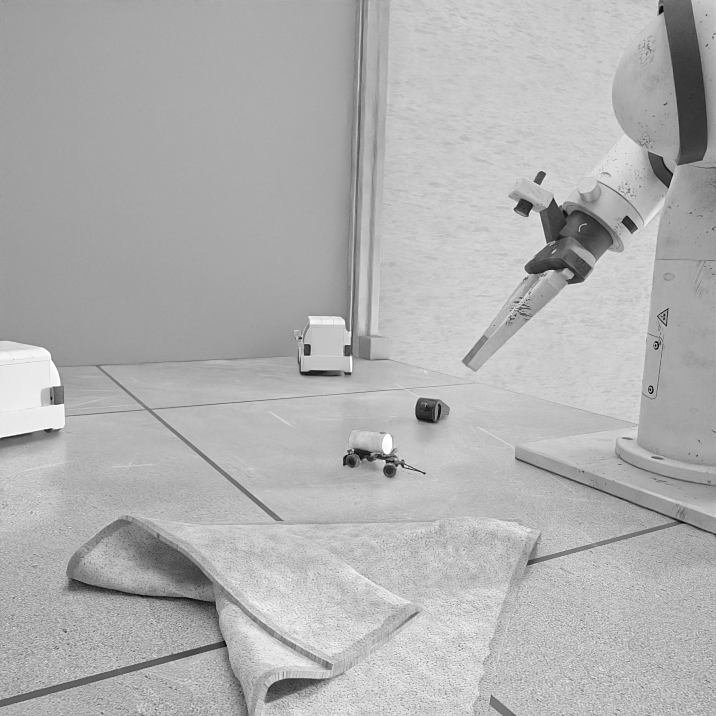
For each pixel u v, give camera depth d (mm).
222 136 999
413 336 1284
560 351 1485
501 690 257
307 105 1060
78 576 321
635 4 1446
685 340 484
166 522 329
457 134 1267
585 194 630
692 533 417
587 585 344
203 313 1023
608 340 1557
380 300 1236
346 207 1120
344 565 324
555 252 627
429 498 463
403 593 323
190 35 956
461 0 1229
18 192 877
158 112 949
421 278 1274
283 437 608
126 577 318
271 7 1009
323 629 281
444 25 1219
